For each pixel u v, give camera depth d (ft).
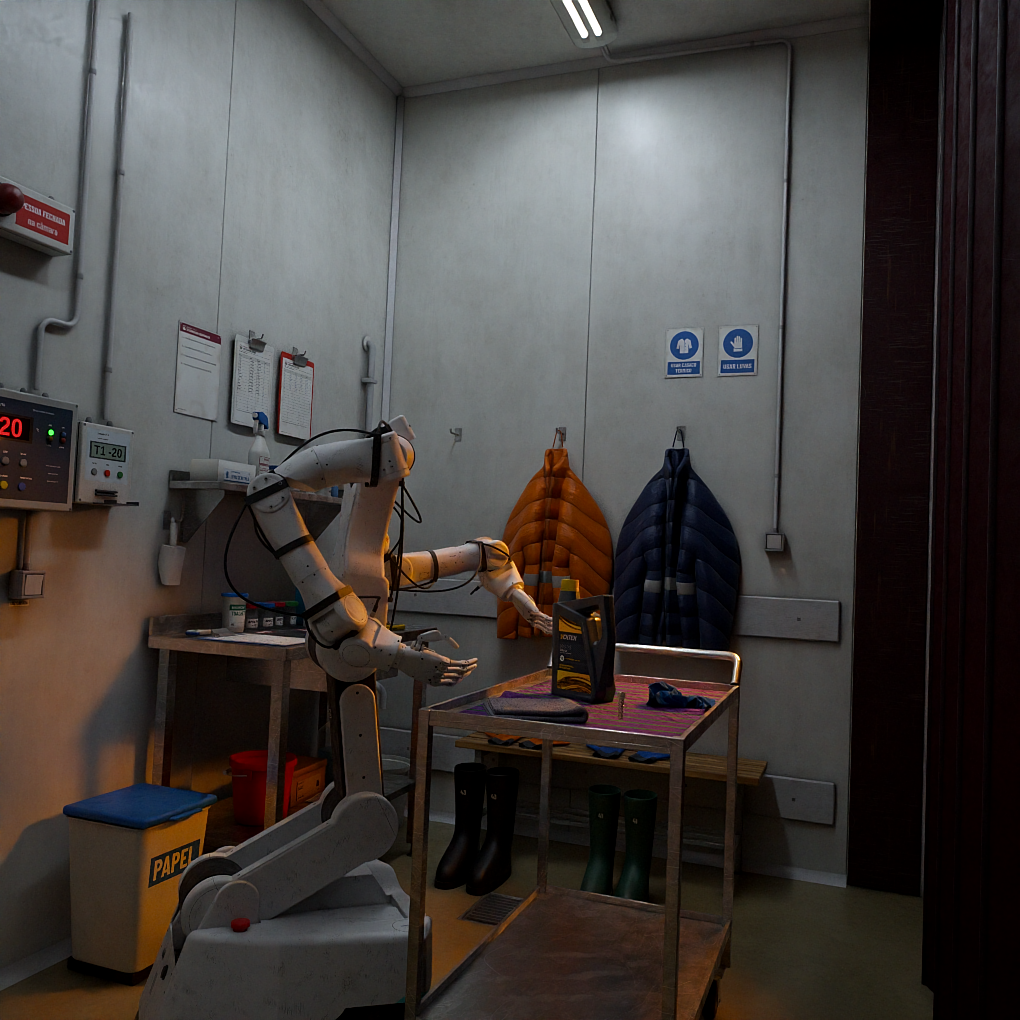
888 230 11.807
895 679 11.482
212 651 9.308
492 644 13.467
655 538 12.142
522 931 7.791
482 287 13.847
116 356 9.198
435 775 13.677
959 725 6.238
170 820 8.323
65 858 8.757
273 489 6.293
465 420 13.825
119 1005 7.823
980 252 6.267
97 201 8.923
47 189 8.378
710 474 12.465
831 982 8.837
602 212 13.229
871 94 11.975
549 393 13.366
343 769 7.116
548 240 13.505
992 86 6.205
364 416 13.781
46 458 8.017
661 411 12.756
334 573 7.329
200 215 10.299
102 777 9.162
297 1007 6.298
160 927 8.397
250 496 6.247
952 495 7.583
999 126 5.053
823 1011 8.254
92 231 8.875
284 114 11.722
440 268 14.121
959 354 7.570
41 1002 7.816
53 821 8.615
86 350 8.842
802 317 12.146
